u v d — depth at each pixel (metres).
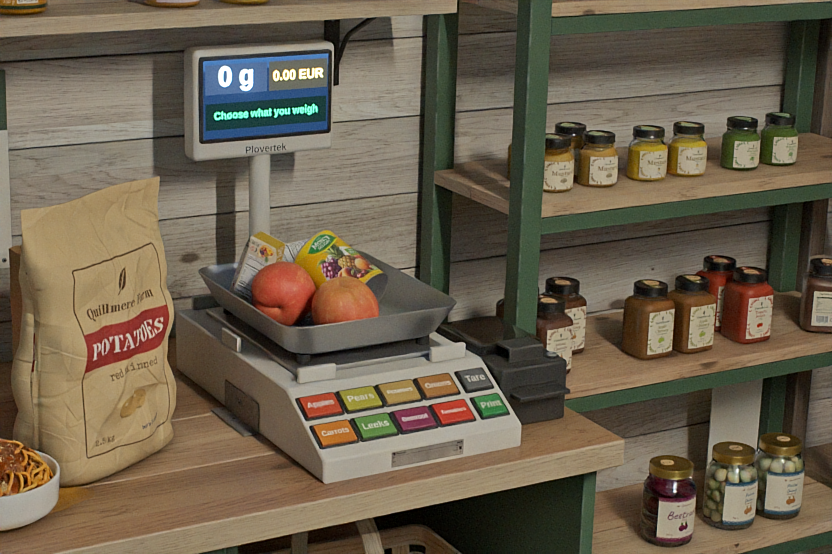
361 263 2.284
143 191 2.097
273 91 2.400
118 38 2.404
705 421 3.135
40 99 2.372
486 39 2.698
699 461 3.153
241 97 2.379
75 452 2.017
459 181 2.595
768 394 3.132
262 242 2.284
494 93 2.731
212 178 2.530
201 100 2.349
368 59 2.605
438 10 2.411
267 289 2.230
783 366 2.790
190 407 2.292
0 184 2.367
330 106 2.448
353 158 2.637
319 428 2.085
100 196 2.028
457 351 2.242
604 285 2.939
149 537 1.921
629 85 2.856
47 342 1.983
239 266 2.305
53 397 1.997
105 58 2.403
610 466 2.226
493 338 2.364
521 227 2.464
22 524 1.908
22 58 2.345
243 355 2.235
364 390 2.149
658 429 3.084
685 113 2.929
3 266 2.399
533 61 2.400
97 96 2.411
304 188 2.609
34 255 1.949
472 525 2.518
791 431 3.174
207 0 2.322
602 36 2.804
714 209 2.633
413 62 2.645
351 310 2.184
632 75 2.854
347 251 2.295
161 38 2.435
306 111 2.432
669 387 2.682
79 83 2.394
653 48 2.861
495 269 2.820
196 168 2.513
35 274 1.956
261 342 2.264
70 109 2.397
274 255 2.283
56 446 2.011
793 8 2.607
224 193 2.546
